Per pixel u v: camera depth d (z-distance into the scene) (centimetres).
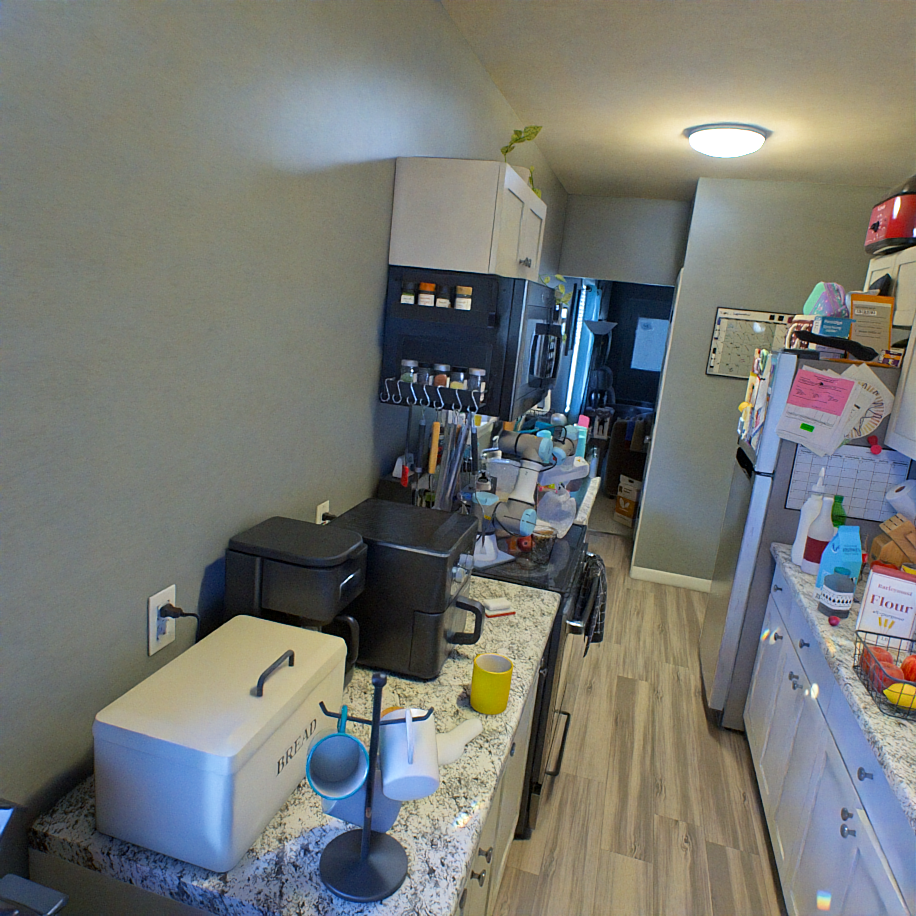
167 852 100.7
